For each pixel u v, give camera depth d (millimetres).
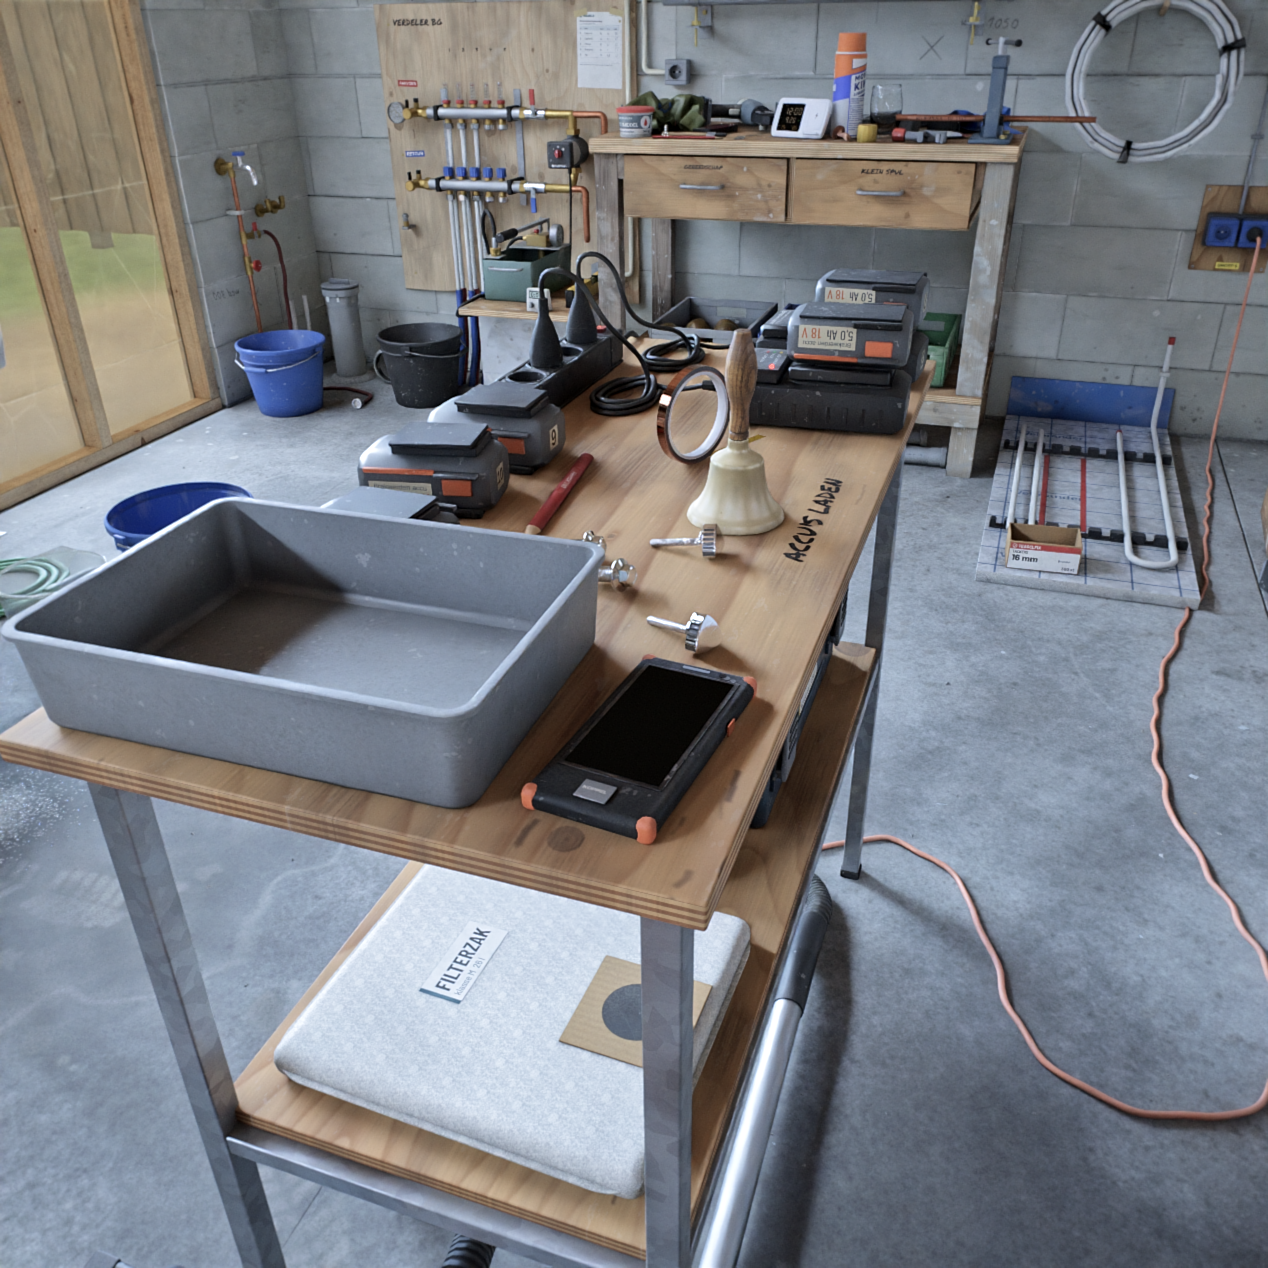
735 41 3331
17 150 2946
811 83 3314
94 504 3072
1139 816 1823
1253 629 2363
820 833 1186
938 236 3393
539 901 1038
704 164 2979
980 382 3012
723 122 3412
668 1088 655
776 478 1015
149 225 6564
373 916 1066
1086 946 1572
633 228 3683
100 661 622
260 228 3836
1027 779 1915
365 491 885
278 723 600
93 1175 1282
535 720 660
